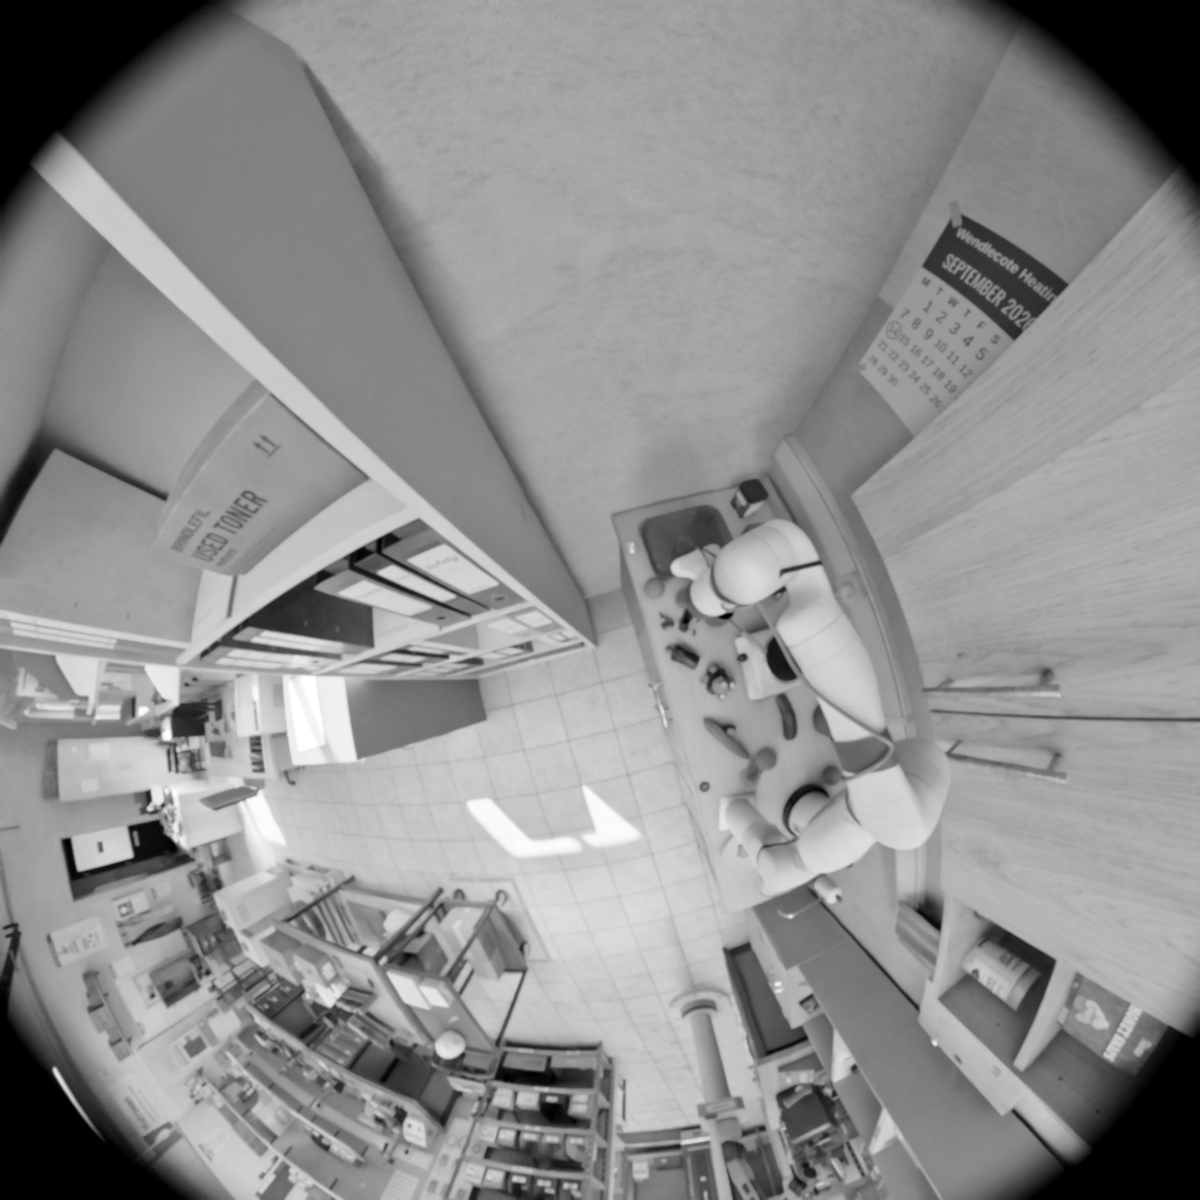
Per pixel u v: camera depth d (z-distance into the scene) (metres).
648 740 1.573
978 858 0.125
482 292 0.232
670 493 0.888
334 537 0.209
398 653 0.661
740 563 0.252
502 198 0.126
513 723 1.642
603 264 0.233
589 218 0.169
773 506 0.873
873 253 0.165
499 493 0.441
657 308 0.310
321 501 0.208
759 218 0.162
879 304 0.246
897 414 0.343
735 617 0.813
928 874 0.337
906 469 0.219
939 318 0.166
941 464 0.172
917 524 0.229
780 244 0.194
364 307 0.112
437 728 1.156
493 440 0.472
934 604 0.228
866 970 0.381
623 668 1.680
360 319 0.111
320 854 1.403
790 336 0.362
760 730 0.732
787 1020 0.489
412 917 1.011
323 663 0.535
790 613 0.243
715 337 0.371
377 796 1.549
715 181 0.122
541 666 1.714
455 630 0.798
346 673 0.696
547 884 1.372
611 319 0.320
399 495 0.183
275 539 0.208
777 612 0.807
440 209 0.117
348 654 0.568
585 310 0.298
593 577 1.480
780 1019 0.511
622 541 0.891
